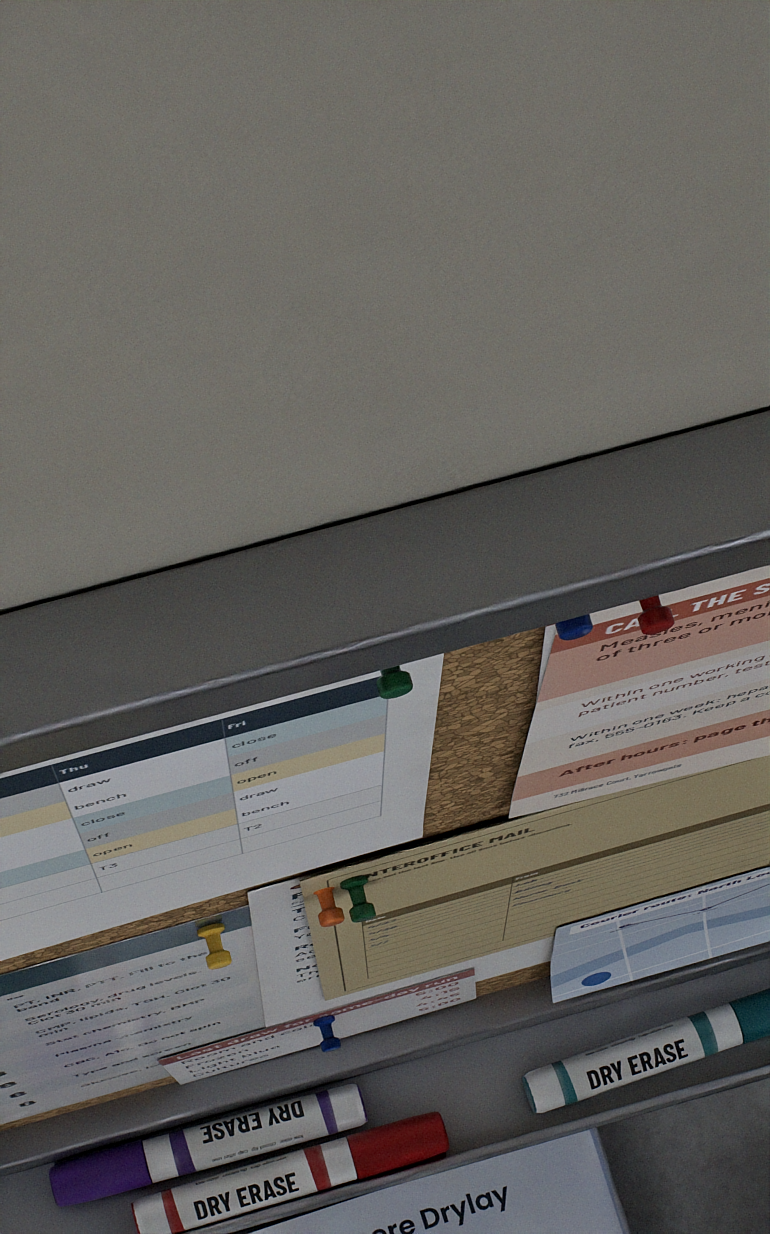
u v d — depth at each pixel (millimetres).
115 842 688
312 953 906
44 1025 895
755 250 474
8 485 480
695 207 449
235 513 526
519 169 417
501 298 463
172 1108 1089
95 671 534
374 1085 1115
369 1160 1088
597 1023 1123
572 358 498
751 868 982
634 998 1126
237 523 531
